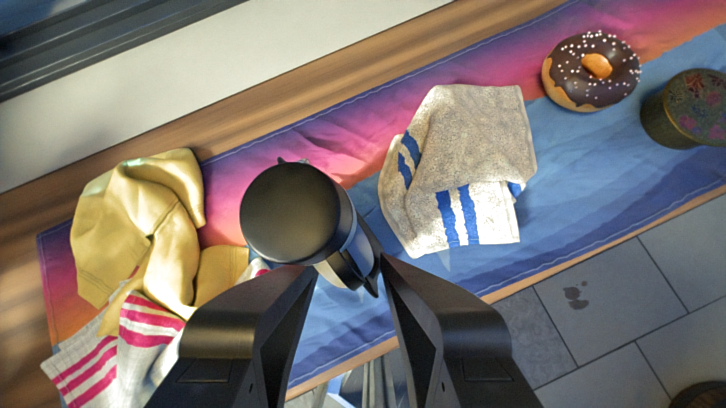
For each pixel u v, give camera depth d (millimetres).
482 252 288
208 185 321
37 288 307
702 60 320
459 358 63
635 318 1150
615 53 286
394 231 294
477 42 341
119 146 339
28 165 341
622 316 1154
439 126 266
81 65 361
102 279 301
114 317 264
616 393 1097
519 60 333
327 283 290
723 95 272
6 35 360
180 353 61
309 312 285
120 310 266
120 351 251
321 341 278
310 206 71
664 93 278
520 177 258
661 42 328
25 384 286
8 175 339
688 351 1114
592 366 1121
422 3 359
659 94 295
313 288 125
